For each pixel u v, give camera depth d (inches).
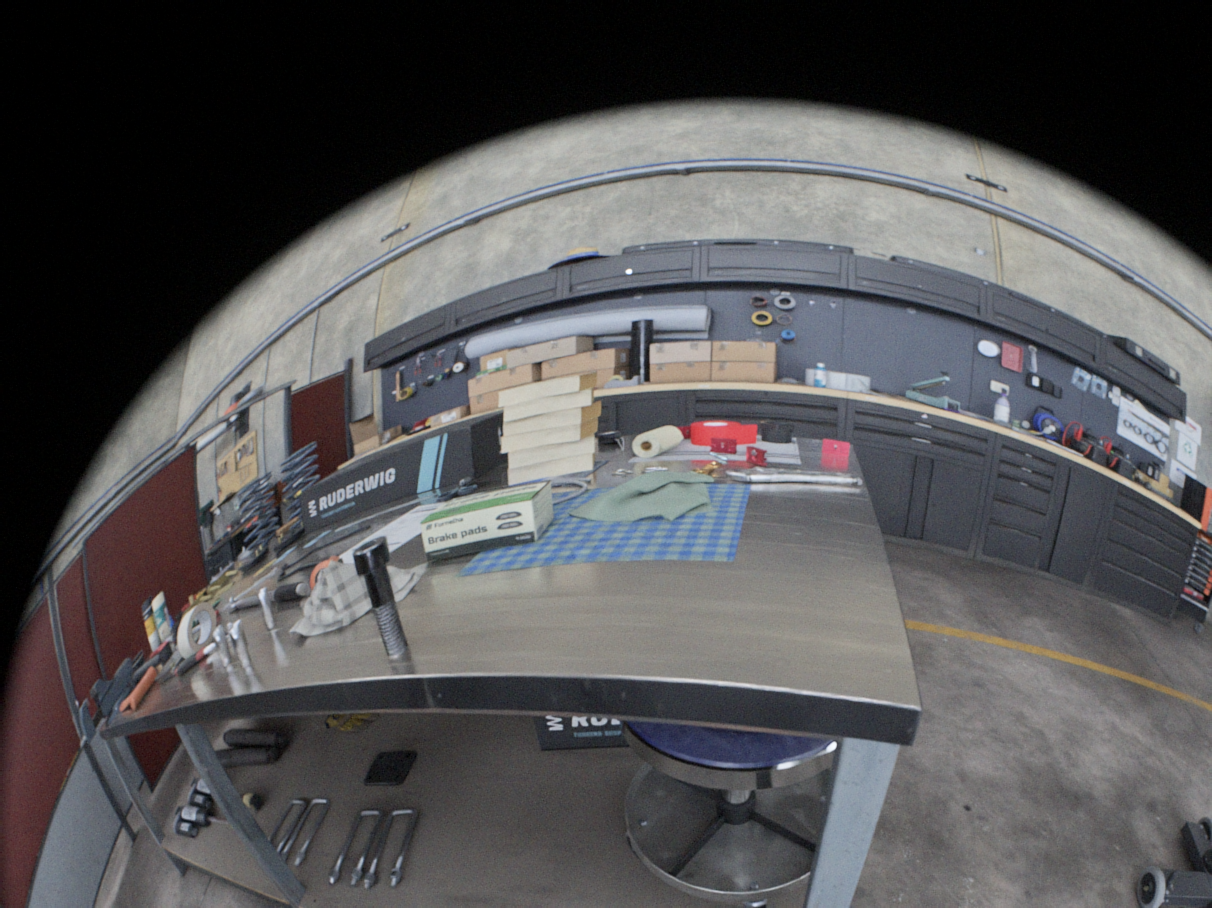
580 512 28.05
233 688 19.61
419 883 42.47
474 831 46.04
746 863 38.74
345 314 44.44
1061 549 98.91
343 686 18.61
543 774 50.29
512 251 49.12
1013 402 85.87
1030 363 73.30
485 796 48.56
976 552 105.56
